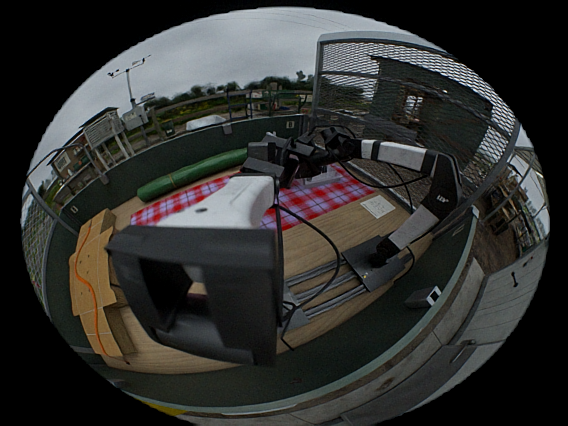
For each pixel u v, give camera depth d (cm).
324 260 54.5
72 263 29.8
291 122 92.5
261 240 6.0
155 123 170.9
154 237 5.9
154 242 5.6
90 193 48.7
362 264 48.6
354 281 49.1
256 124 83.3
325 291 44.6
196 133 69.5
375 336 20.0
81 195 43.2
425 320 15.2
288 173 38.6
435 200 20.6
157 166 72.0
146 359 20.3
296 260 54.5
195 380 16.1
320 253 56.3
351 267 49.5
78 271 28.9
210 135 75.4
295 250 57.0
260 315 5.3
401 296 32.0
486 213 149.7
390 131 54.4
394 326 19.5
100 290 28.1
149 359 20.9
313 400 32.7
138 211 68.0
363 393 31.1
